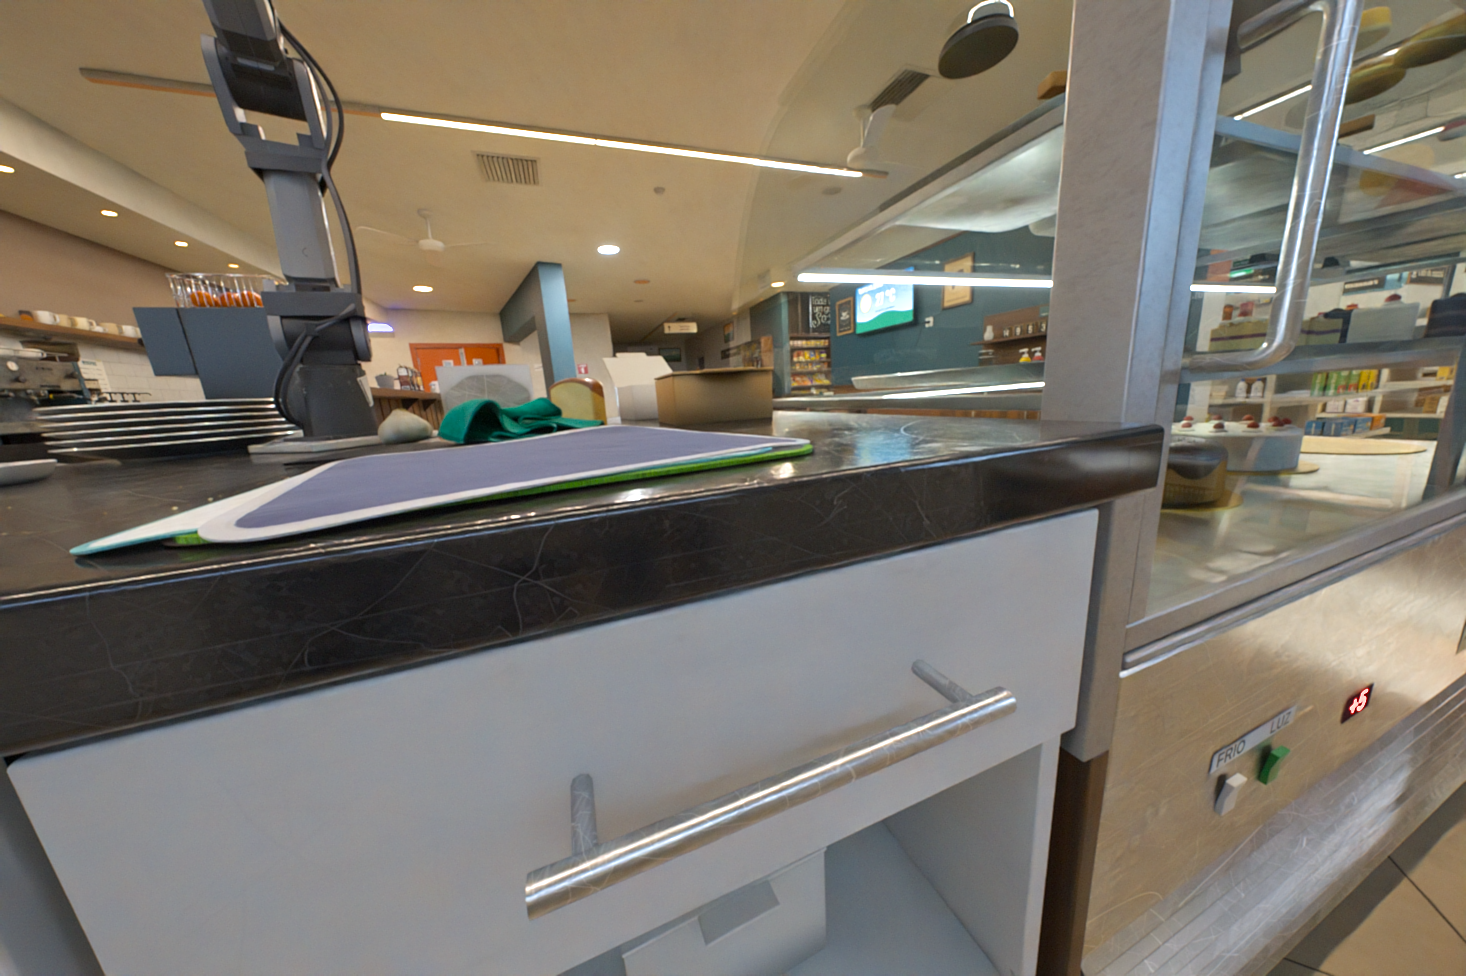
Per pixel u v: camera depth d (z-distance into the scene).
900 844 0.476
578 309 8.568
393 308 7.466
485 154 3.134
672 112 2.827
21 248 2.944
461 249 4.963
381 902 0.145
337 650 0.120
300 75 0.493
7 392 2.359
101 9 1.882
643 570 0.147
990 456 0.196
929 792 0.236
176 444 0.488
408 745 0.140
